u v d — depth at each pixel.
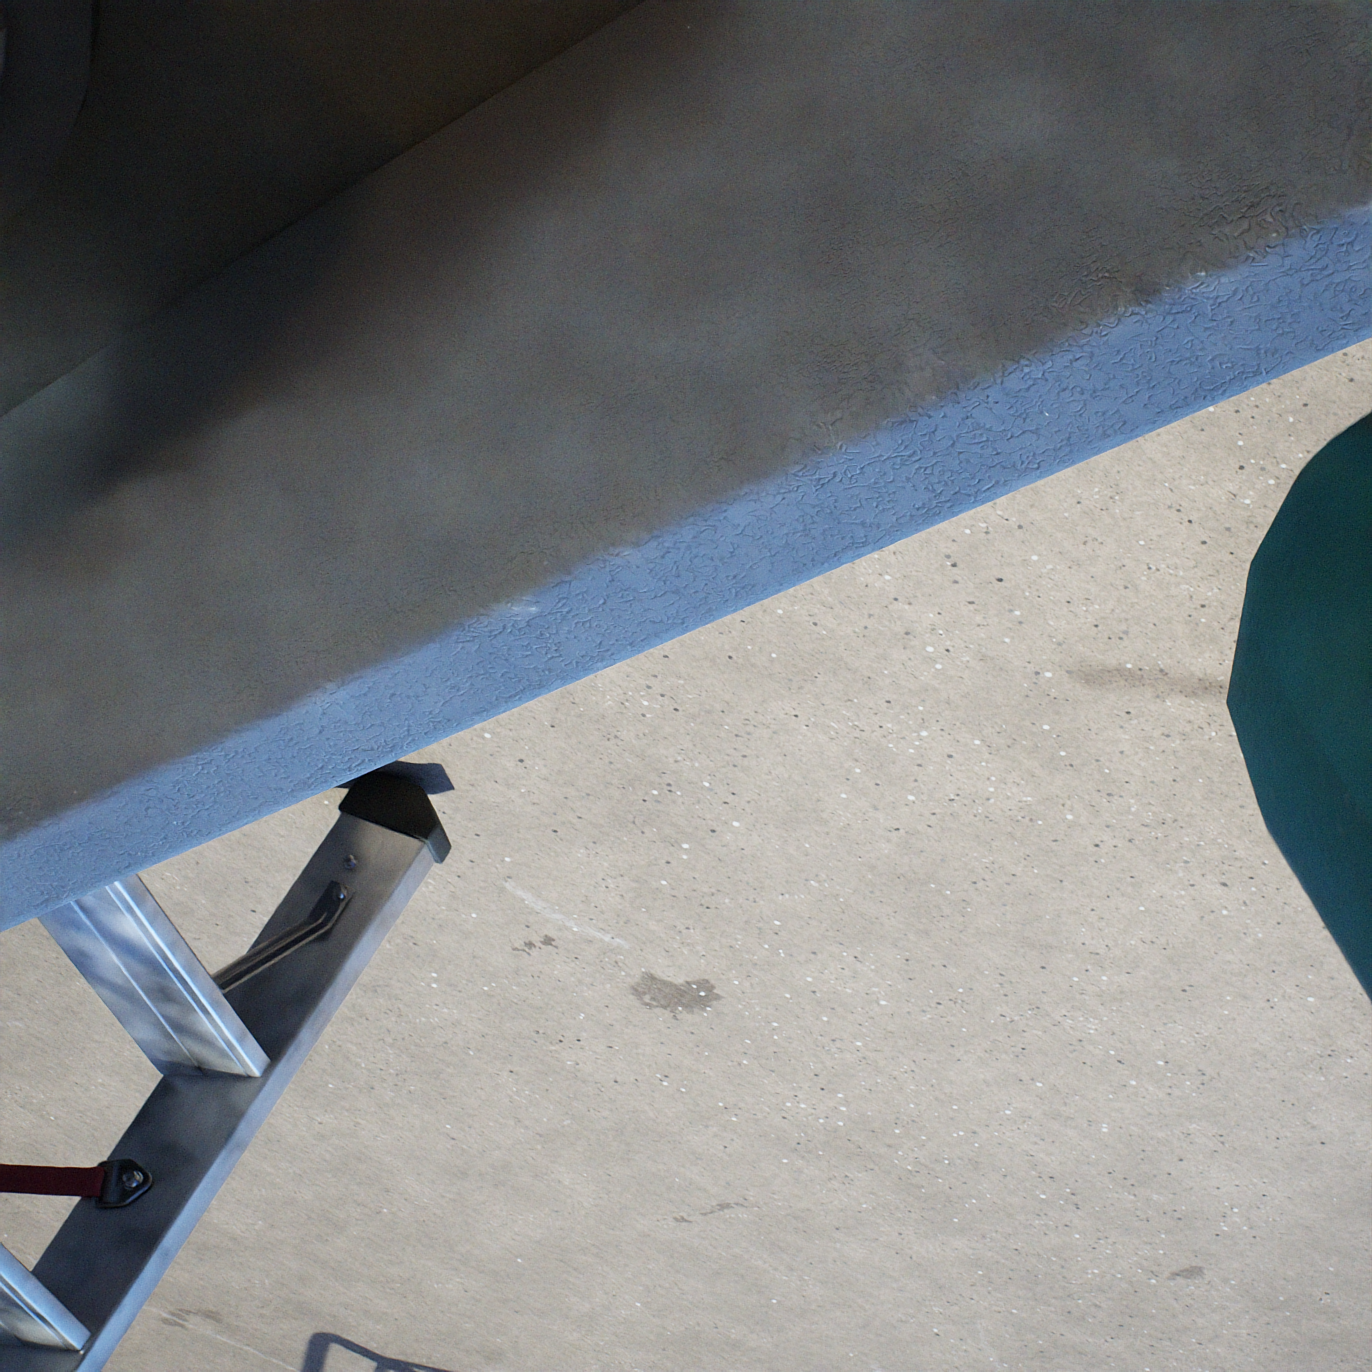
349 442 0.351
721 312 0.301
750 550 0.290
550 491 0.306
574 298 0.329
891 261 0.282
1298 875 0.097
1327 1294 2.731
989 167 0.279
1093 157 0.267
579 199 0.344
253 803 0.347
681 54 0.347
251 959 2.041
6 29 0.381
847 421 0.273
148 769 0.345
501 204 0.360
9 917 0.383
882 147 0.297
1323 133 0.242
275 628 0.336
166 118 0.400
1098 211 0.261
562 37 0.377
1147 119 0.264
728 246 0.309
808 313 0.288
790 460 0.278
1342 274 0.244
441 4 0.375
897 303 0.277
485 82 0.386
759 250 0.303
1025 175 0.274
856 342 0.278
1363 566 0.089
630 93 0.351
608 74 0.360
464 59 0.383
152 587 0.371
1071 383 0.261
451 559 0.313
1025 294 0.262
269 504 0.358
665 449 0.293
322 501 0.347
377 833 2.153
